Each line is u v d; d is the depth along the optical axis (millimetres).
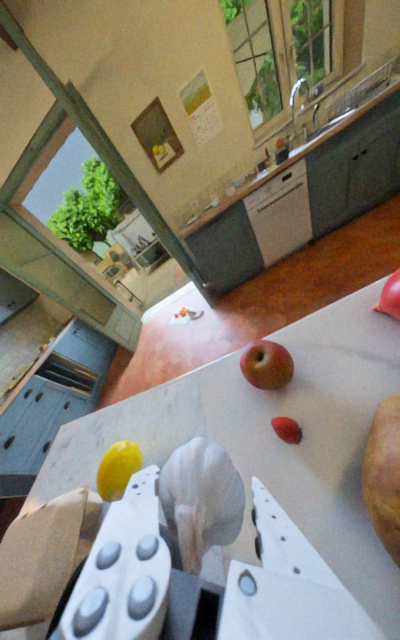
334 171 1176
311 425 140
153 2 869
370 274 1047
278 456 139
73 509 166
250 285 1780
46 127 1176
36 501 268
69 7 845
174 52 1007
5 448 1096
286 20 1027
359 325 170
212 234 1430
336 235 1500
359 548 86
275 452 142
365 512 93
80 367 2008
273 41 1100
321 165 1142
